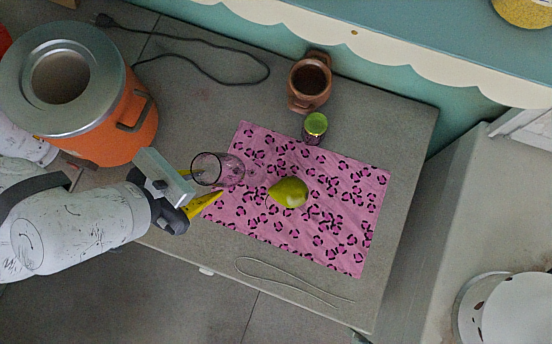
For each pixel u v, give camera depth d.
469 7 0.435
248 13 0.484
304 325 1.588
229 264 0.863
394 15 0.434
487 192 0.856
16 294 1.626
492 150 0.877
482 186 0.859
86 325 1.596
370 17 0.434
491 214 0.846
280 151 0.920
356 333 1.372
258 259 0.865
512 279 0.700
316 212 0.886
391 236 0.874
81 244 0.432
